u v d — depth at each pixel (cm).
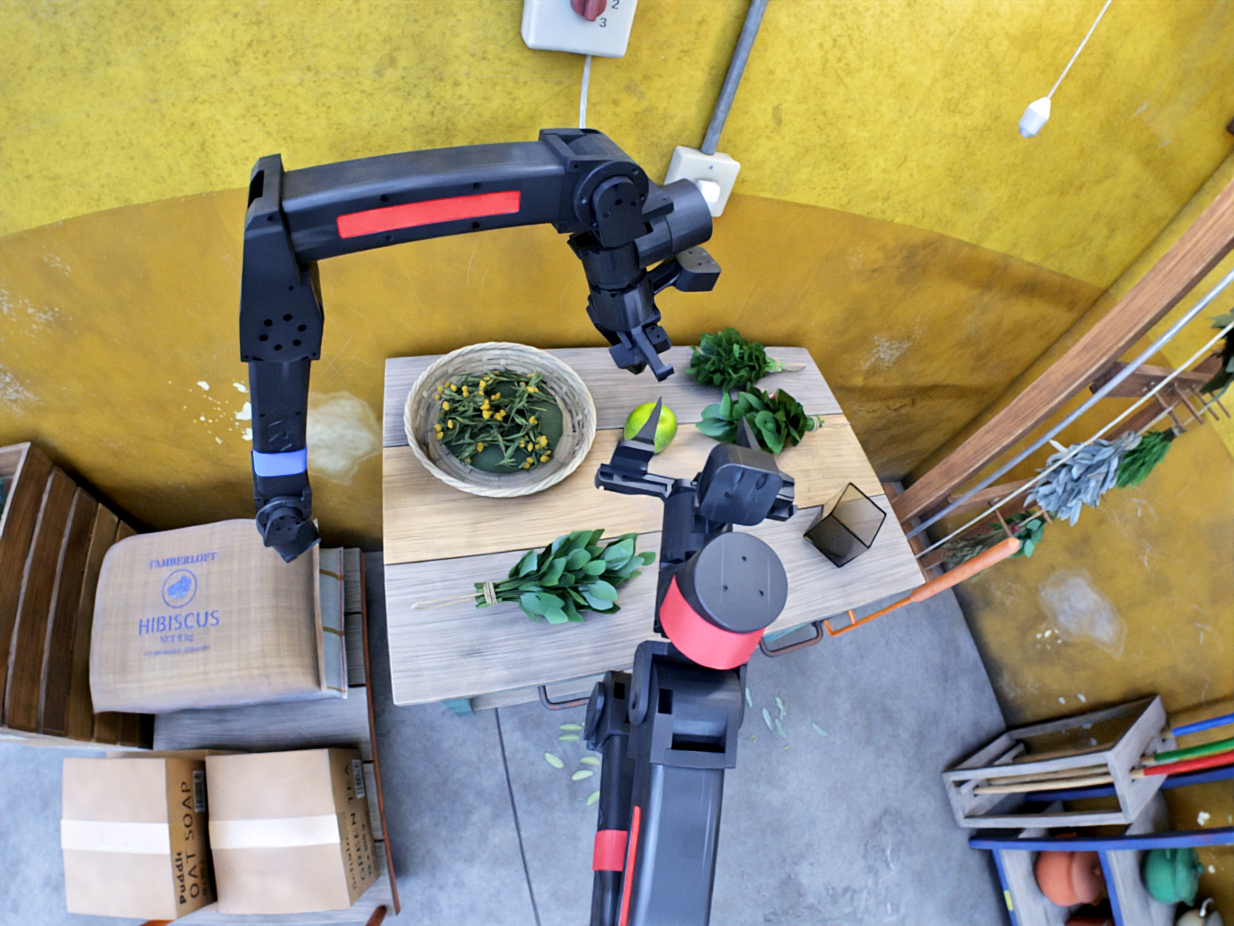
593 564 53.5
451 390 69.0
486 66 43.1
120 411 67.0
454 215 30.1
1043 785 96.1
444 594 57.1
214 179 43.9
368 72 40.3
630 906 24.0
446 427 65.5
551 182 31.0
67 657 61.4
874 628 152.6
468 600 54.1
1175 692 82.8
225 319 60.4
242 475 91.9
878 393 122.6
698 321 85.7
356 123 44.6
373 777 89.3
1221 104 47.0
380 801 89.0
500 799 108.2
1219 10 31.3
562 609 54.3
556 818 108.0
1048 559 127.8
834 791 121.1
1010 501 142.0
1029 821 93.7
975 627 156.2
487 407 65.8
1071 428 118.3
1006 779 114.5
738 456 30.8
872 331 98.2
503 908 93.4
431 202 28.6
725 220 67.6
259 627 71.4
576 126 51.5
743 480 30.6
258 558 77.5
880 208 69.3
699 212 38.9
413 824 100.5
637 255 40.4
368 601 128.5
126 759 53.9
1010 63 46.8
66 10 22.5
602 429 75.0
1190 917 53.3
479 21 38.8
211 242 50.2
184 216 45.9
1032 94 50.9
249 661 68.1
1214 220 28.8
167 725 82.5
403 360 74.8
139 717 79.1
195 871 52.8
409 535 60.1
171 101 34.8
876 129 56.6
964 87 50.6
